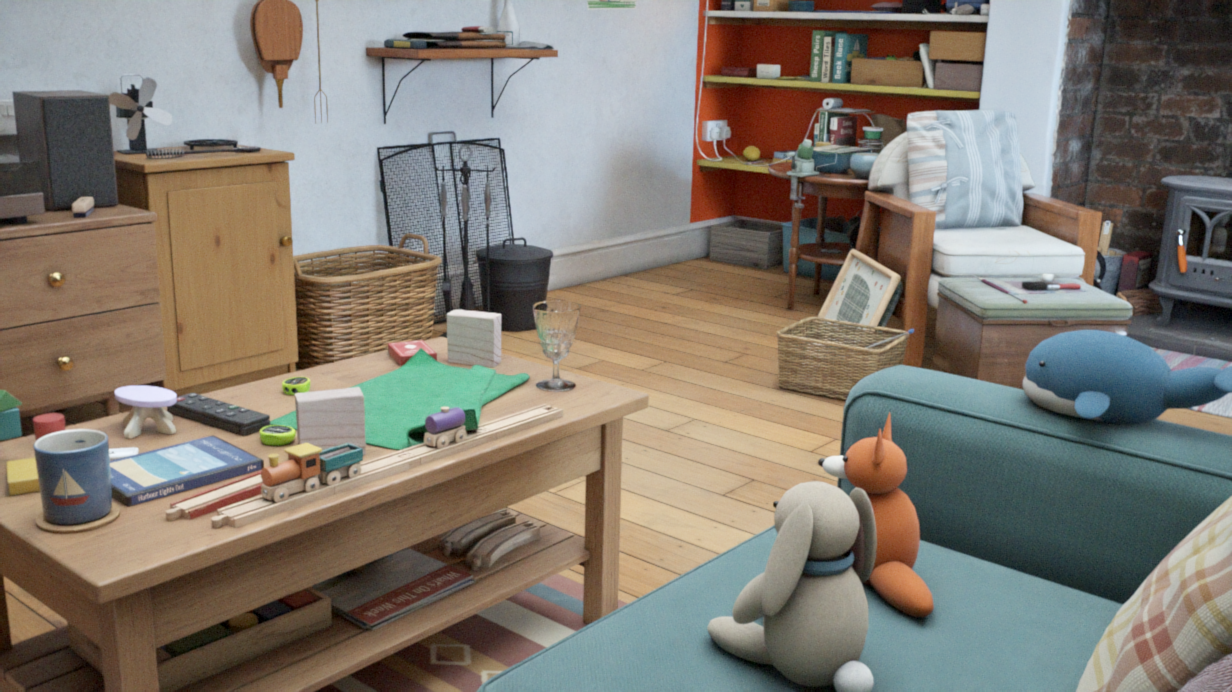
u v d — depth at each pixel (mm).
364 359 2125
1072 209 3640
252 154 3172
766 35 5266
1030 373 1389
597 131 4711
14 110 2878
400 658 1949
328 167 3759
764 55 5291
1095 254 3624
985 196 3726
